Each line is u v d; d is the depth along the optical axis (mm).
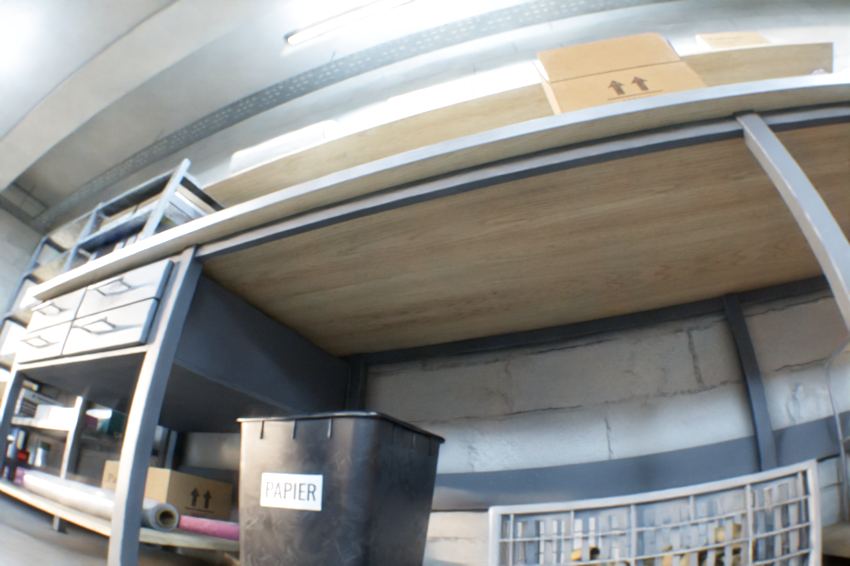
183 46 2417
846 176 692
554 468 1116
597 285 1131
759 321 1102
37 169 3803
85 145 3580
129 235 2254
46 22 2323
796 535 386
